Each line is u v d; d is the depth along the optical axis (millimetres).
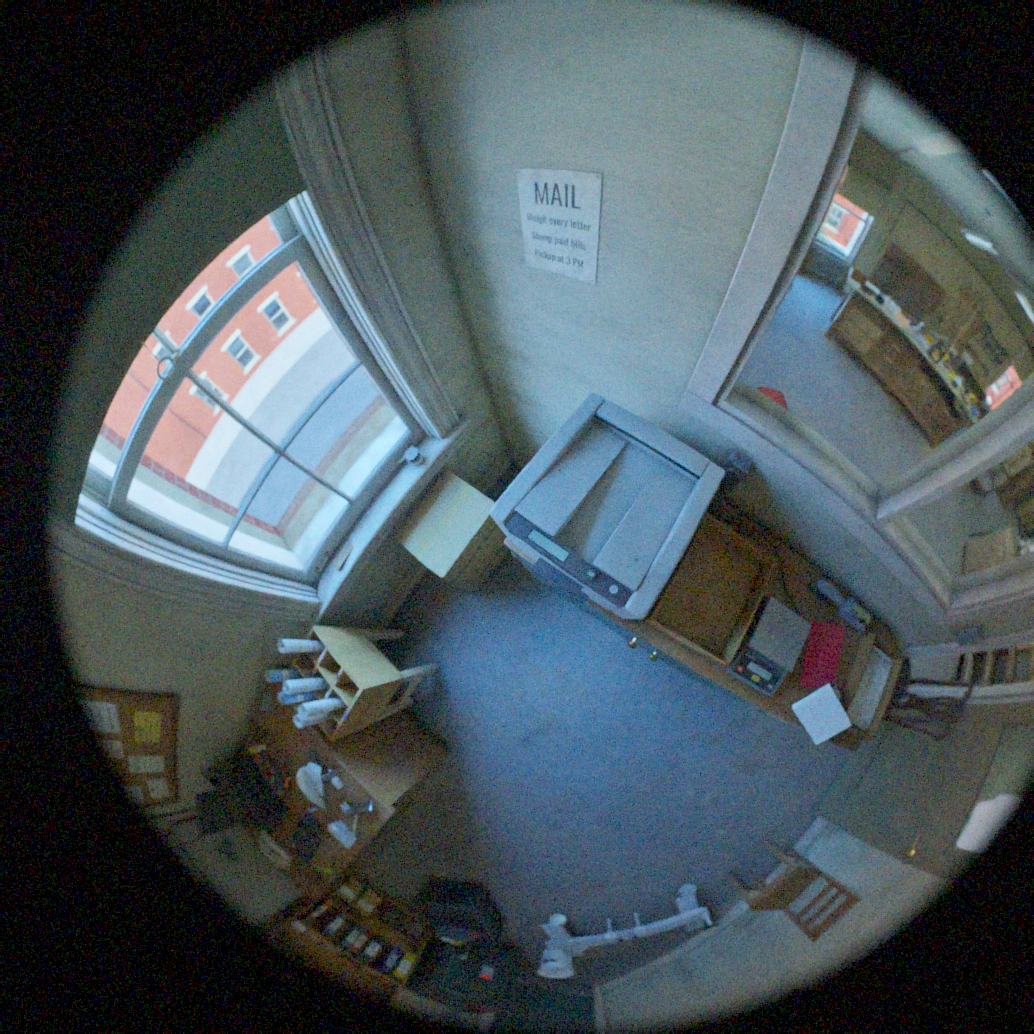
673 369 647
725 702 1400
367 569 1185
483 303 803
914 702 777
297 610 829
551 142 276
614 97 160
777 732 1302
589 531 637
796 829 968
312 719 644
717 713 1379
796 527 785
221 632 498
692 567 810
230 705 527
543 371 956
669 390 711
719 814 1121
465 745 1311
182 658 318
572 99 178
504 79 140
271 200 152
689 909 683
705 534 842
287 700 616
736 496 876
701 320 495
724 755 1280
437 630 1535
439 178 409
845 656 700
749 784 1186
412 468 1140
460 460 1426
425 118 228
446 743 1307
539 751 1318
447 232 583
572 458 671
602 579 570
